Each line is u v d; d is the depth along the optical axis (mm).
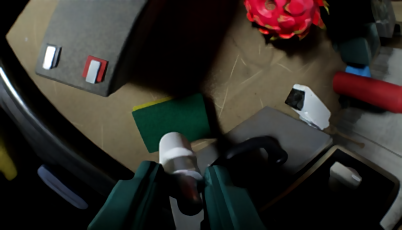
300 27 142
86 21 68
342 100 300
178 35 173
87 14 66
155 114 173
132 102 182
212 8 172
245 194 57
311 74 256
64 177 157
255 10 151
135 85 177
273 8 138
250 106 235
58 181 138
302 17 127
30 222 150
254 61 213
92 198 190
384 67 308
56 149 146
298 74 245
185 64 187
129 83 174
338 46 254
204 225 63
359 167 92
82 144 182
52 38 62
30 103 122
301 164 131
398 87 144
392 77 269
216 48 192
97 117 173
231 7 178
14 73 105
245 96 227
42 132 132
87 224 201
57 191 136
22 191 135
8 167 88
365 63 219
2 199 107
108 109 175
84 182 172
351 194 74
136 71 172
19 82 112
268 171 145
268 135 186
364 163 91
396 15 199
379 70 320
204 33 181
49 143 140
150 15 107
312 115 251
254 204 51
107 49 79
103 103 170
